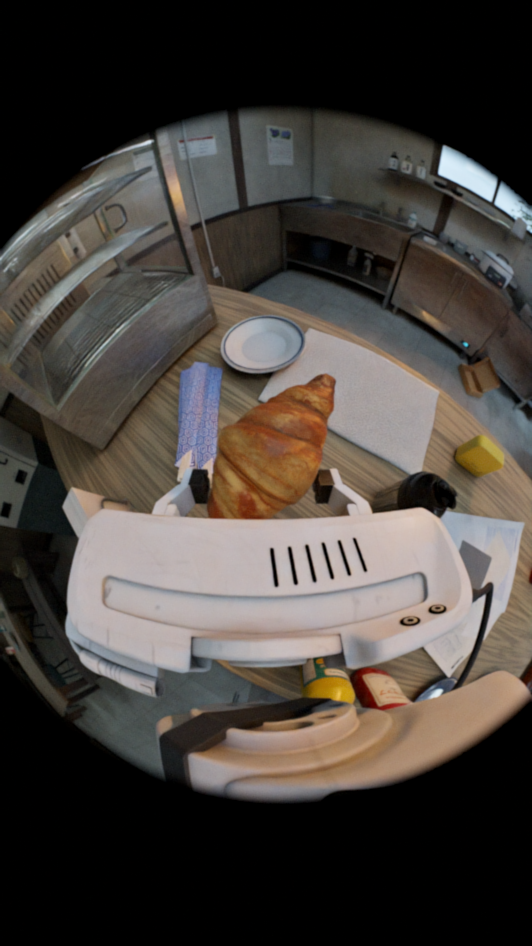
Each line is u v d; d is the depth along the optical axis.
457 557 0.079
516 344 0.926
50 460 0.790
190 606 0.068
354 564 0.085
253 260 1.532
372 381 0.378
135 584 0.069
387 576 0.080
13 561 0.538
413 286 1.248
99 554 0.073
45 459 0.741
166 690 0.761
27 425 0.682
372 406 0.362
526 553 0.252
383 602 0.072
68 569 1.027
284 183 0.898
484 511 0.297
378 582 0.078
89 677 0.422
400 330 1.615
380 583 0.080
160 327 0.312
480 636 0.062
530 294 0.641
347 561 0.086
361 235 1.110
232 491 0.128
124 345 0.270
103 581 0.064
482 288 0.809
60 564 1.031
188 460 0.315
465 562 0.270
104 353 0.244
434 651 0.216
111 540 0.080
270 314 0.443
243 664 0.053
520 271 0.558
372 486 0.323
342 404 0.364
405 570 0.081
